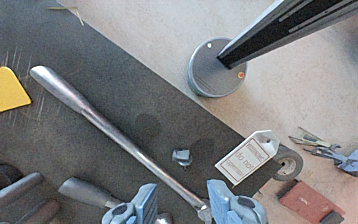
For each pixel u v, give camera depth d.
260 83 1.068
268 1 0.939
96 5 0.928
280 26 0.361
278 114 1.130
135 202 0.055
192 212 0.232
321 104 1.116
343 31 0.991
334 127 1.166
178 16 0.951
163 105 0.188
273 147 0.204
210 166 0.212
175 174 0.214
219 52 0.763
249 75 1.053
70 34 0.166
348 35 0.998
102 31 0.965
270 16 0.357
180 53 1.007
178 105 0.189
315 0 0.266
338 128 1.168
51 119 0.190
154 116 0.192
